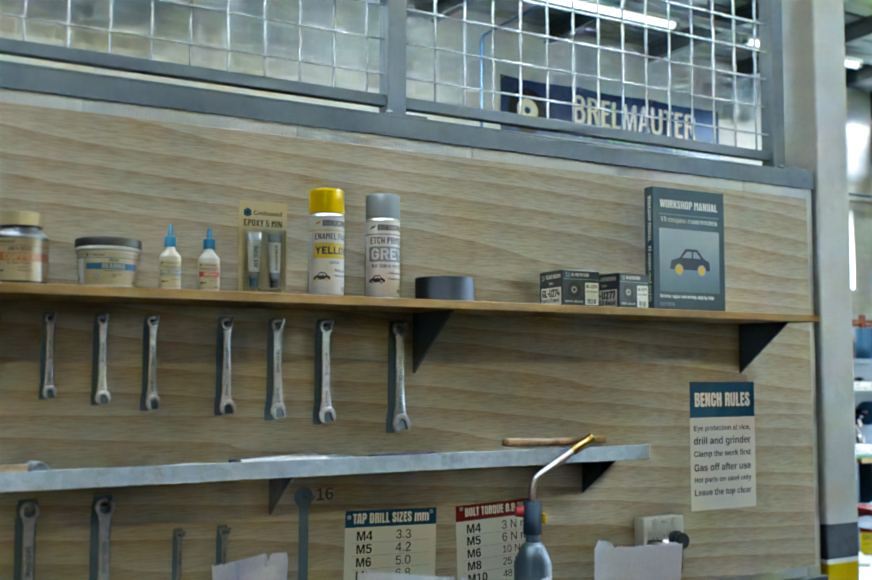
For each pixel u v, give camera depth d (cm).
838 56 279.0
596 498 227.9
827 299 270.7
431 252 211.2
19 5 659.7
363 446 201.0
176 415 183.5
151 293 165.3
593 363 229.9
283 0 749.8
